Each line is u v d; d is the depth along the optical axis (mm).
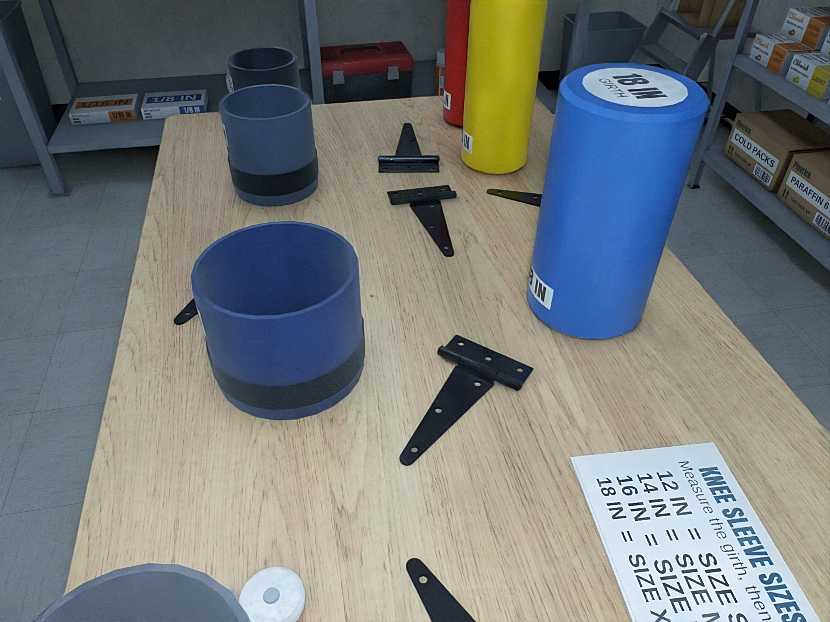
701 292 839
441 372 725
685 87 635
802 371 1793
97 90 2754
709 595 530
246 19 2819
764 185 2248
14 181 2557
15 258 2165
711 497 601
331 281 733
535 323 789
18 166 2648
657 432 662
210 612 425
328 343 626
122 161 2691
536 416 677
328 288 744
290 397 645
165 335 767
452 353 731
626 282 708
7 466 1530
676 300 826
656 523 580
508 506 595
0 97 2452
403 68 2611
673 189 647
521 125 1023
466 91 1022
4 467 1528
